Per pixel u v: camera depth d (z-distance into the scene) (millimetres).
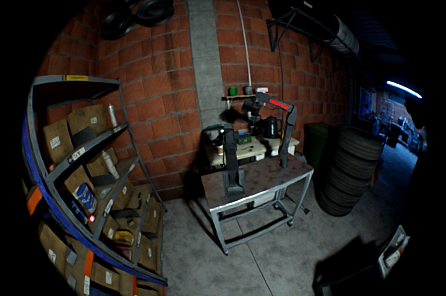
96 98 834
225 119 1448
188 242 1133
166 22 762
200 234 1232
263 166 913
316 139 1522
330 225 970
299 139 1965
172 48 952
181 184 1682
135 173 1416
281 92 1501
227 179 471
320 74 1517
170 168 1536
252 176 824
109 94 926
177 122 1329
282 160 850
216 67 1162
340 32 623
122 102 869
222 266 869
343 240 714
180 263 889
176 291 587
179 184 1673
